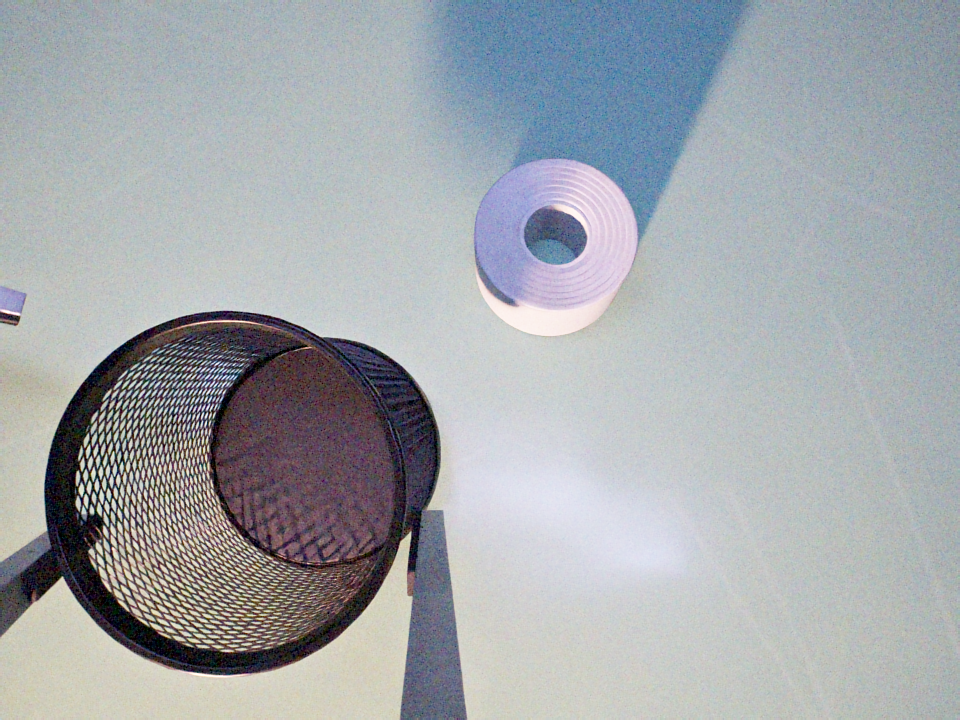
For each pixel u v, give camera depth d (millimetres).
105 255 342
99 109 357
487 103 358
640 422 326
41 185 349
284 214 346
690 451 324
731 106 358
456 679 125
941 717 301
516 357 332
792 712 302
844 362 332
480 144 353
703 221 345
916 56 363
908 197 348
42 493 320
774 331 335
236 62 362
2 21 367
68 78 361
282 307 337
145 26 367
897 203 347
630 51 364
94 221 346
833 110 357
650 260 342
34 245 343
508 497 320
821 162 351
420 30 366
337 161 352
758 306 337
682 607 310
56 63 362
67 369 331
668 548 315
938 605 310
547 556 314
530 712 302
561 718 301
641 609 310
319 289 339
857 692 303
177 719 301
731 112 357
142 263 341
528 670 305
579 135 354
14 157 352
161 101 358
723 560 314
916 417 327
